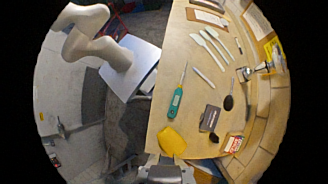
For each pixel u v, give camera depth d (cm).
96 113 107.1
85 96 81.3
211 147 27.6
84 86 77.4
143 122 123.9
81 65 64.2
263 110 14.2
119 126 129.4
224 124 27.5
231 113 27.2
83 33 10.2
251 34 14.6
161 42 125.7
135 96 57.6
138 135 124.3
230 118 27.1
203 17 29.6
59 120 29.2
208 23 29.4
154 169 5.9
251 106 23.4
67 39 6.6
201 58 30.0
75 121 60.1
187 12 31.2
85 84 78.8
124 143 127.3
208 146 27.9
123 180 73.9
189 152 28.9
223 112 27.9
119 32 113.2
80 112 71.6
